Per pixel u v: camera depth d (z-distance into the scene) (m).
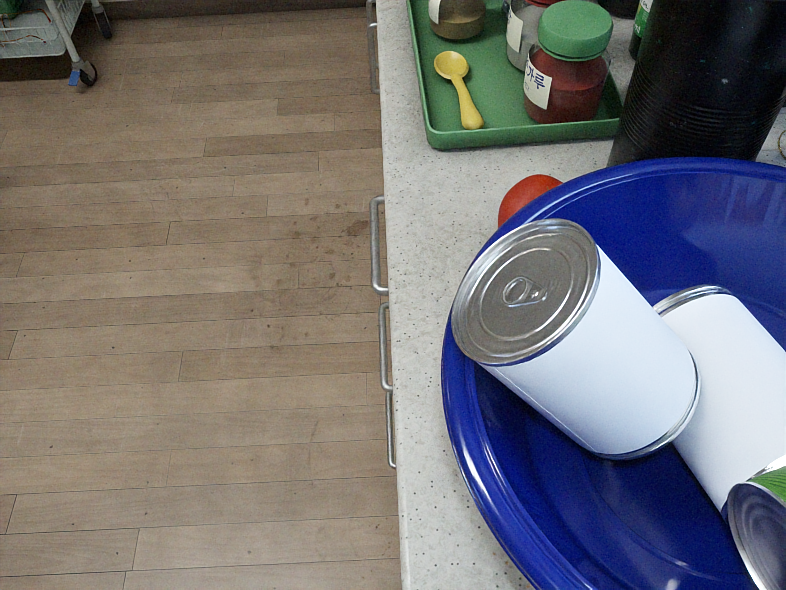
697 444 0.380
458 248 0.551
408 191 0.590
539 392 0.337
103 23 2.166
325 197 1.773
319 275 1.627
